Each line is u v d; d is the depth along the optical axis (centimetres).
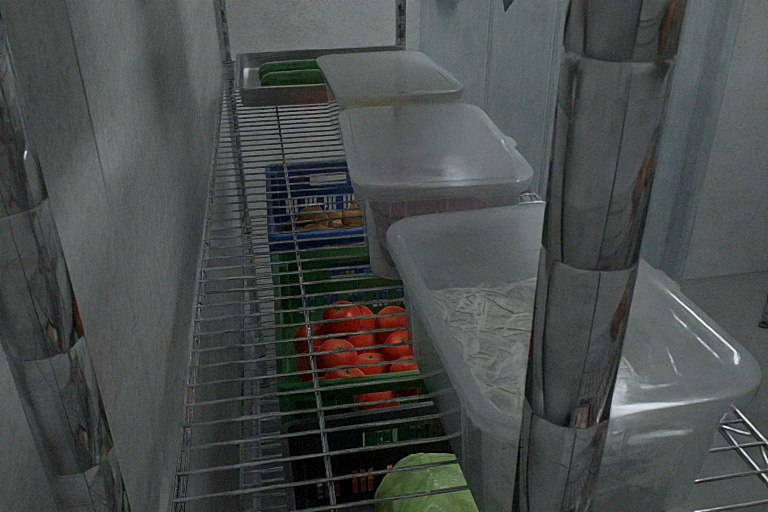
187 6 116.9
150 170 66.2
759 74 227.1
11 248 20.2
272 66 137.9
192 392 61.4
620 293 17.2
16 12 33.3
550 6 212.0
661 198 252.4
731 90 228.0
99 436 24.6
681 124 239.5
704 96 231.4
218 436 102.7
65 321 22.1
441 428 92.7
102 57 50.6
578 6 14.6
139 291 55.9
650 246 261.6
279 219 172.8
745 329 233.2
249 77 147.4
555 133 16.4
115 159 51.7
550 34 216.1
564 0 211.9
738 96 229.5
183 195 88.7
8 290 20.8
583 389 18.5
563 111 15.8
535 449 20.1
